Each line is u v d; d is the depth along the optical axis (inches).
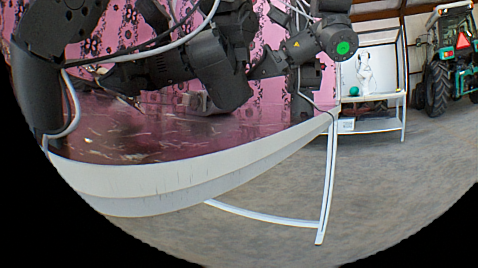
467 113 104.43
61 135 2.32
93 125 6.02
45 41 2.97
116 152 4.39
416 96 215.51
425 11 288.72
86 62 4.41
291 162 89.34
